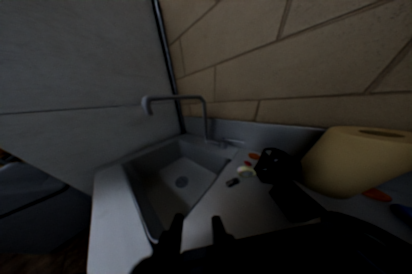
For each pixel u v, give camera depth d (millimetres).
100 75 358
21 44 241
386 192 221
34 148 303
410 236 154
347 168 176
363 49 178
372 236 157
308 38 210
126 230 188
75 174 394
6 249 473
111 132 439
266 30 244
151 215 282
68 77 308
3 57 231
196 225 188
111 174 348
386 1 149
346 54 191
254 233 171
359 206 199
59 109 315
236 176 298
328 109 240
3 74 237
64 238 631
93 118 381
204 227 184
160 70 512
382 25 159
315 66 221
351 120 225
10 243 476
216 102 452
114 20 340
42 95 284
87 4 291
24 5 230
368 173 162
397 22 151
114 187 291
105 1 314
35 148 305
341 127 200
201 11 316
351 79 200
